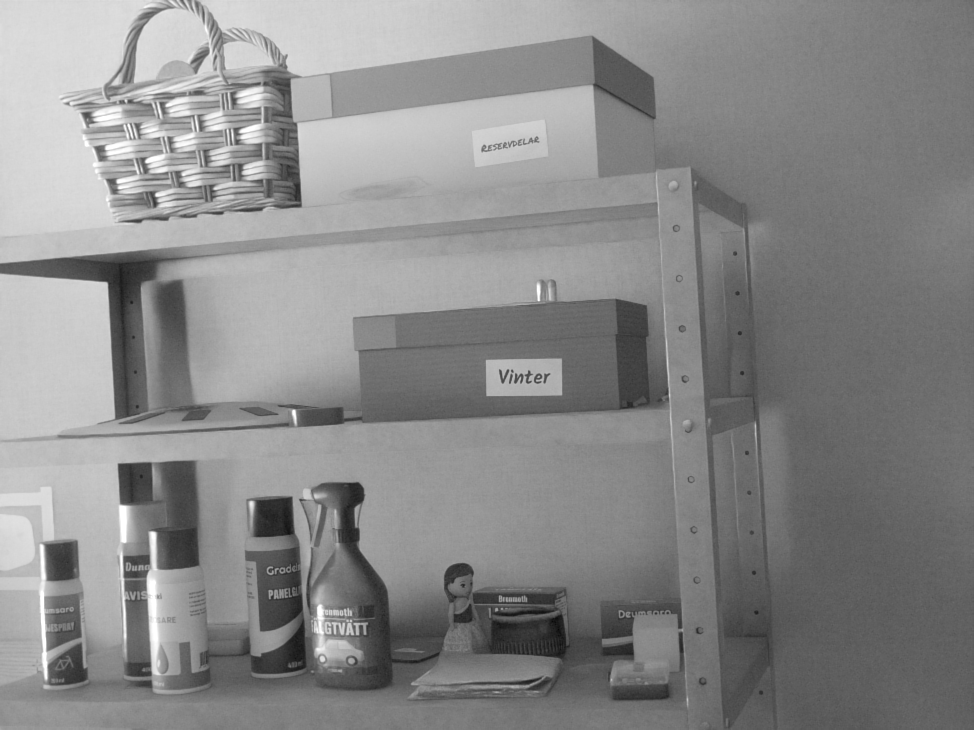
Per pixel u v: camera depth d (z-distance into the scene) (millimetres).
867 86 1801
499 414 1609
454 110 1609
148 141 1754
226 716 1618
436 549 1980
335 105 1658
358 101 1647
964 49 1766
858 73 1805
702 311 1470
